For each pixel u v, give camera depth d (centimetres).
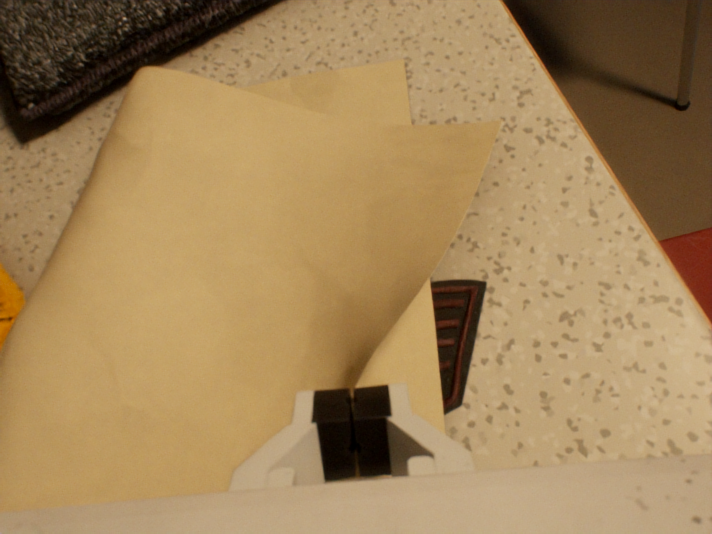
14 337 18.4
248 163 23.2
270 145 23.7
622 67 119.6
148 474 17.7
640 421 17.0
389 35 26.9
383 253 20.0
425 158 22.1
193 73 28.2
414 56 26.0
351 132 24.0
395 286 18.3
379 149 23.2
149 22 27.5
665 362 17.6
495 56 25.1
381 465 15.1
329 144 23.8
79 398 17.8
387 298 18.1
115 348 18.8
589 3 130.1
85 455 17.3
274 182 23.0
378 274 19.4
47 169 26.9
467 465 12.4
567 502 10.2
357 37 27.3
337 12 28.4
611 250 19.7
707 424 16.6
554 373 18.1
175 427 18.4
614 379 17.7
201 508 10.9
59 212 25.4
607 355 18.0
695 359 17.5
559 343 18.5
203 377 19.3
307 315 20.2
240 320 20.4
